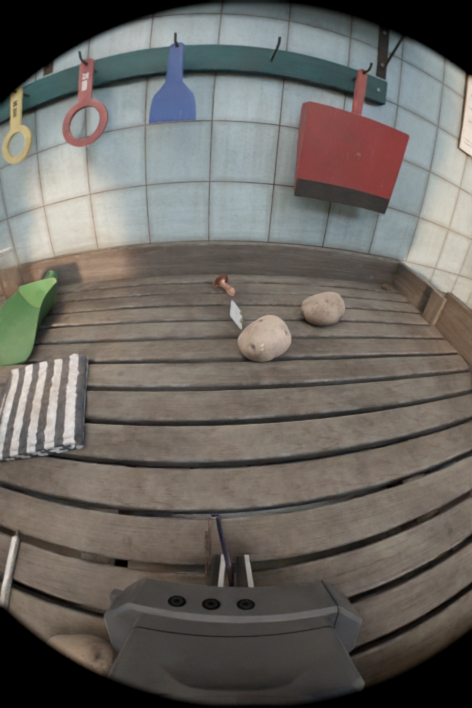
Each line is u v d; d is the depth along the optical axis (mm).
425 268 662
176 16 166
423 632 90
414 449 255
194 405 295
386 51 223
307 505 325
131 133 358
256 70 282
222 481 225
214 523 191
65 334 381
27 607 80
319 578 152
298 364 364
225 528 188
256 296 518
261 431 274
